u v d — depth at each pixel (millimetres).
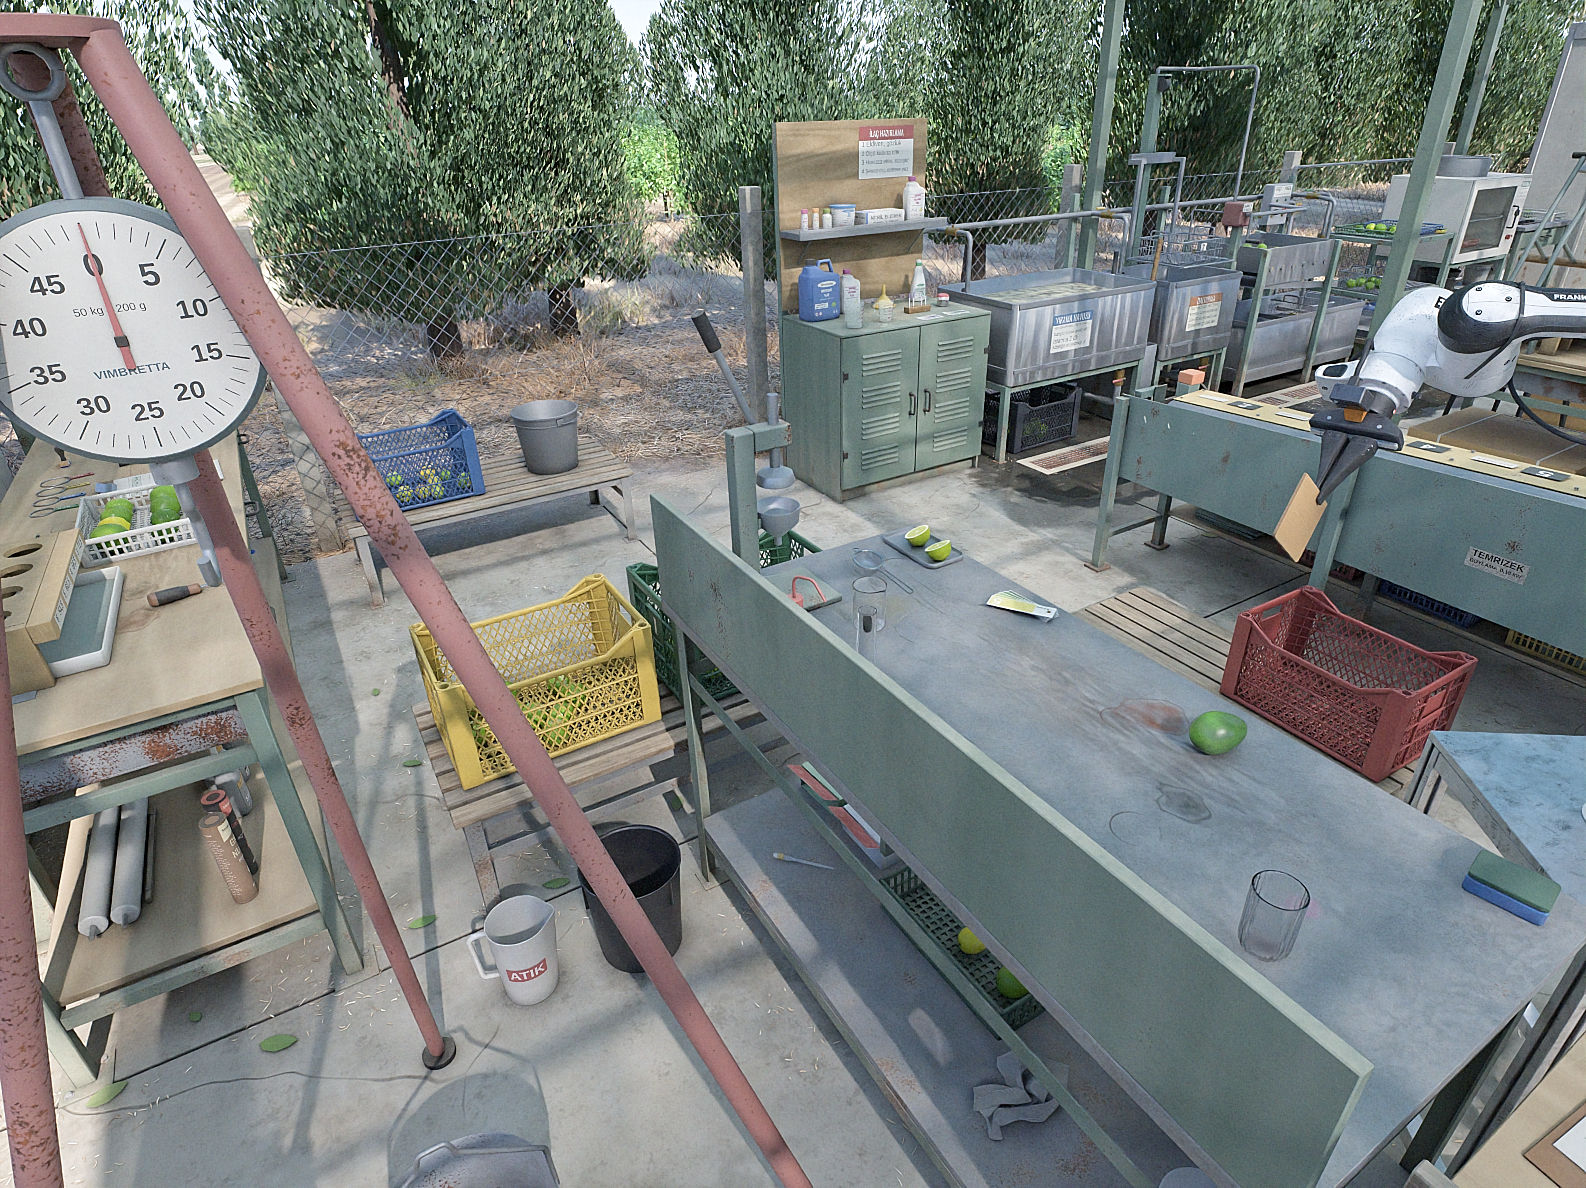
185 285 641
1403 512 2722
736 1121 1784
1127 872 912
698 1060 1903
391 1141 1761
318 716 3039
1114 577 3785
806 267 4306
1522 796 1416
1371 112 10875
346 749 2876
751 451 1736
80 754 1654
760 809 2301
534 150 6318
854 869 1523
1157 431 3431
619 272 7338
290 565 4086
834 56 6536
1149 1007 918
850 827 2110
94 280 613
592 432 5659
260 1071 1896
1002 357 4769
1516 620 2528
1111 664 1694
